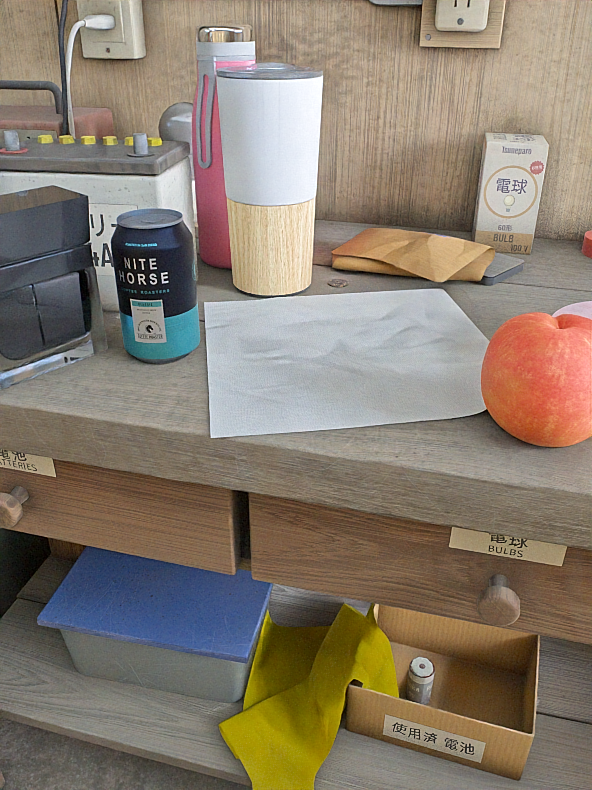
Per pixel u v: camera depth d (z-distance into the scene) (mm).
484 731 791
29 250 456
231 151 570
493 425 442
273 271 611
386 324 573
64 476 539
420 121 775
